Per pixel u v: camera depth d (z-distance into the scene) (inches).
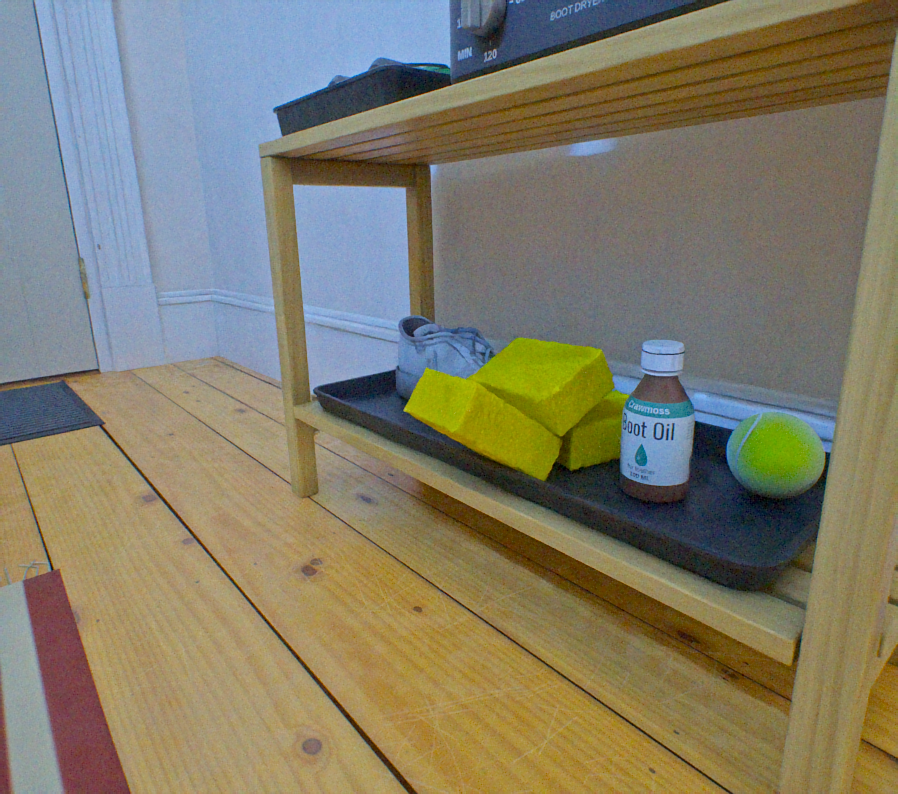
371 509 28.91
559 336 28.45
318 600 21.90
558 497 16.89
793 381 20.68
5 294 52.98
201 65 56.46
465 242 32.39
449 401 17.13
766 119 19.87
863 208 18.23
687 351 23.53
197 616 21.15
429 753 15.39
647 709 16.61
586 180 25.73
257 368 57.60
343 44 37.90
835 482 10.72
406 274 37.10
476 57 16.79
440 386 17.78
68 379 56.63
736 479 18.97
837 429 10.56
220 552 25.35
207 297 63.75
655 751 15.28
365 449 23.98
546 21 14.78
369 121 19.74
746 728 15.90
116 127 55.70
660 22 11.73
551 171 27.08
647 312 24.59
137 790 14.56
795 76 13.89
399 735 15.97
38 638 19.92
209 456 36.29
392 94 19.76
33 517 28.92
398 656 18.92
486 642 19.46
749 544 15.16
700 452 21.26
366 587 22.62
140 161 58.05
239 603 21.83
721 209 21.53
